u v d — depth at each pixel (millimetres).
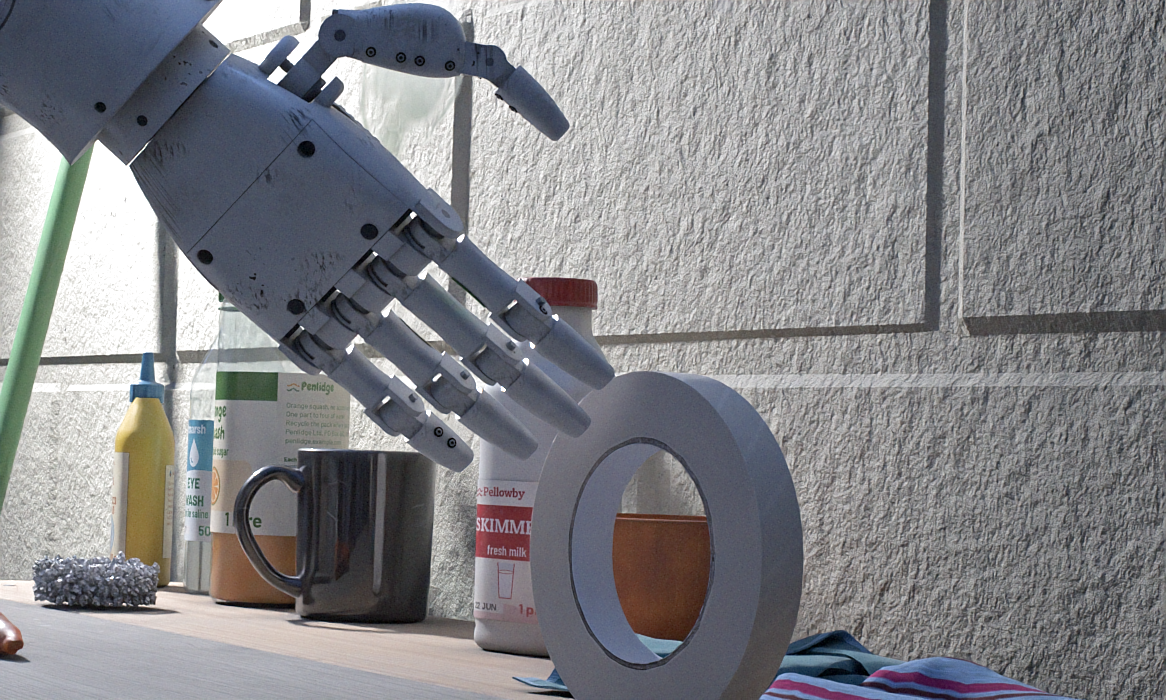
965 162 1227
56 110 905
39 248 2076
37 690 1037
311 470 1516
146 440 1783
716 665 906
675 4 1453
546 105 925
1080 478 1149
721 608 905
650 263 1460
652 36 1472
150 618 1478
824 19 1333
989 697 1024
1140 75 1129
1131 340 1132
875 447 1275
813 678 1022
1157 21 1122
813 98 1337
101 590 1528
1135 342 1130
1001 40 1210
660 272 1451
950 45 1250
